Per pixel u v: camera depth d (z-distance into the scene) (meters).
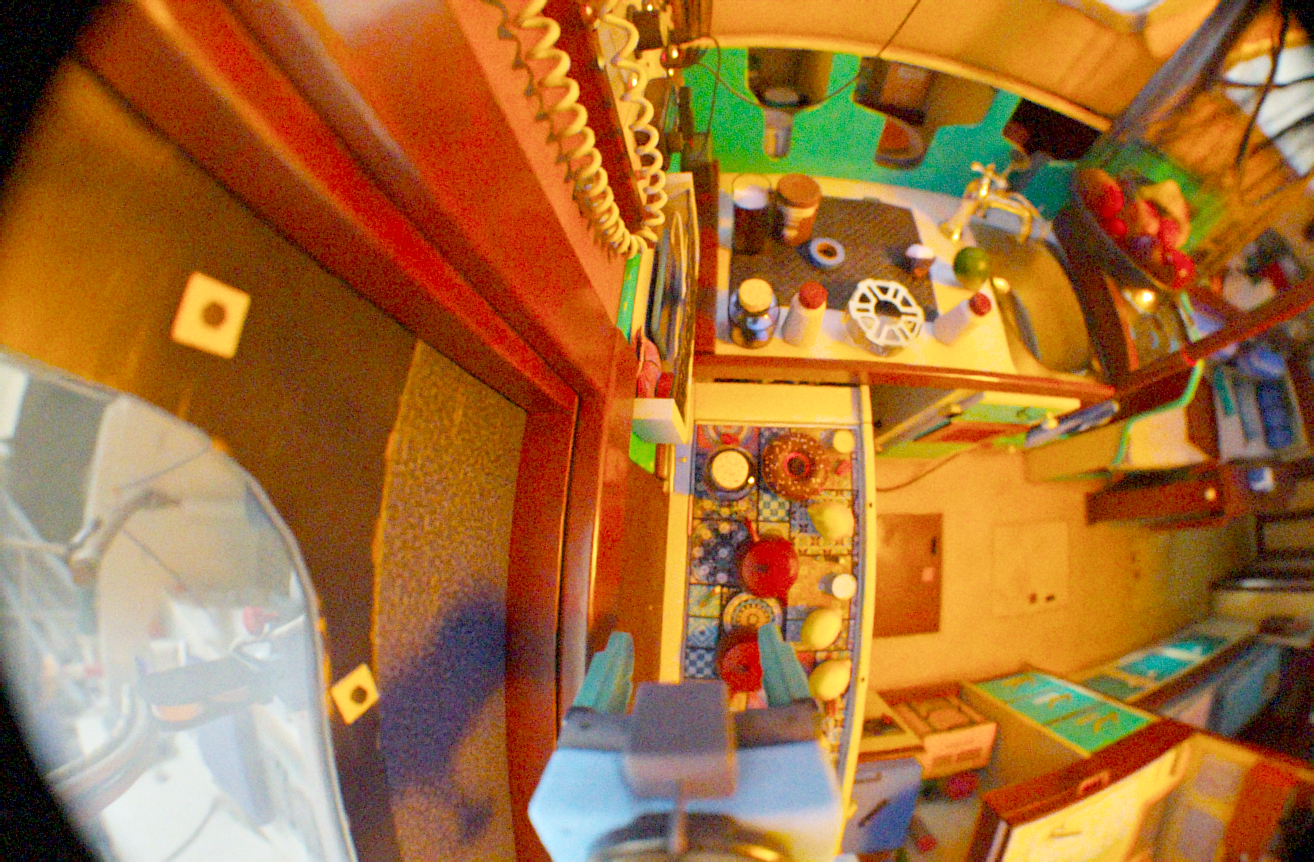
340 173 0.055
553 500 0.210
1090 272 0.488
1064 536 1.148
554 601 0.194
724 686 0.105
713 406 0.578
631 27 0.125
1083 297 0.520
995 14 0.241
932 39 0.326
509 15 0.092
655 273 0.398
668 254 0.381
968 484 1.274
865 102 0.631
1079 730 0.518
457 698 0.139
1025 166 0.515
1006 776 0.644
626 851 0.058
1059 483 1.211
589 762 0.090
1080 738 0.486
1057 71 0.279
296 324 0.073
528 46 0.112
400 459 0.122
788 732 0.100
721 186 0.660
